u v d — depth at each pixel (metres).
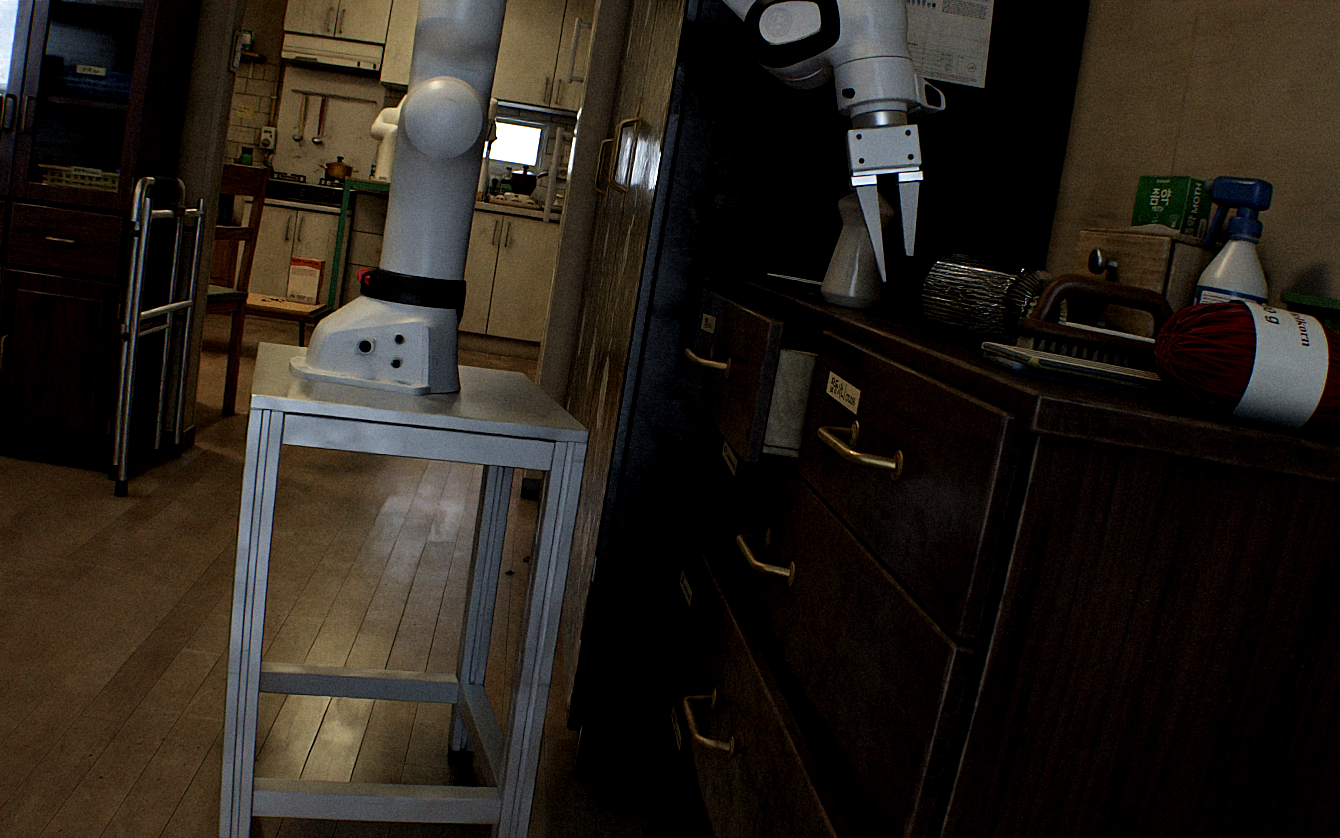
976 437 0.749
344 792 1.412
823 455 1.113
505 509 1.775
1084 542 0.719
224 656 2.070
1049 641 0.729
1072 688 0.737
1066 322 1.083
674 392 1.756
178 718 1.798
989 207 1.746
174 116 3.140
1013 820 0.752
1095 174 1.631
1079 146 1.693
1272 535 0.731
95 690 1.828
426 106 1.342
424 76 1.464
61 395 2.998
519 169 7.171
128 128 2.889
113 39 3.164
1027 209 1.752
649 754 1.862
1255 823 0.774
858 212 1.341
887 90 1.206
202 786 1.611
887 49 1.206
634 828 1.732
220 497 3.049
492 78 1.490
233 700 1.337
